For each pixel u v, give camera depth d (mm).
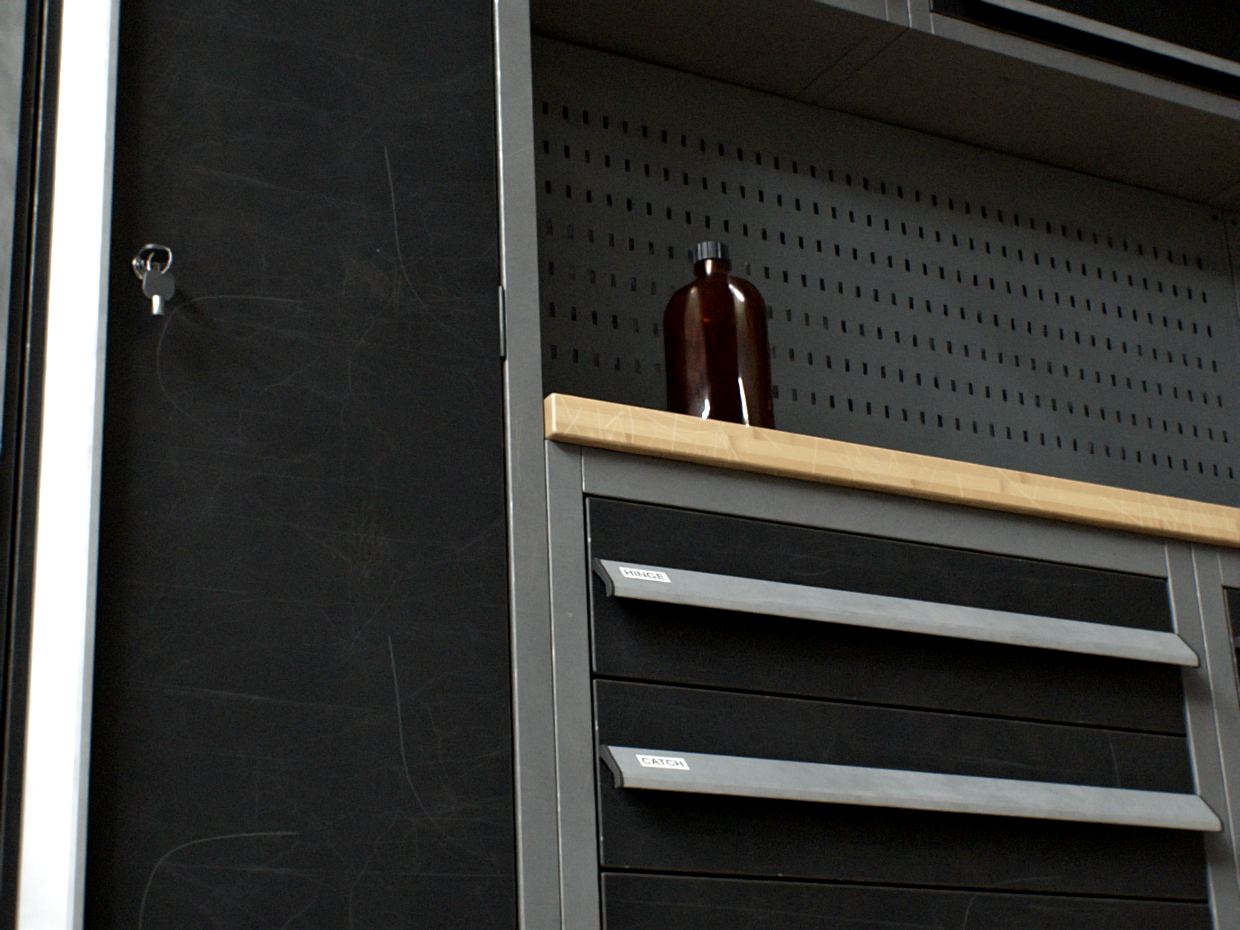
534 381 1735
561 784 1631
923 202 2750
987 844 1812
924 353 2668
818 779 1723
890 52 2605
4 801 1426
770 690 1754
